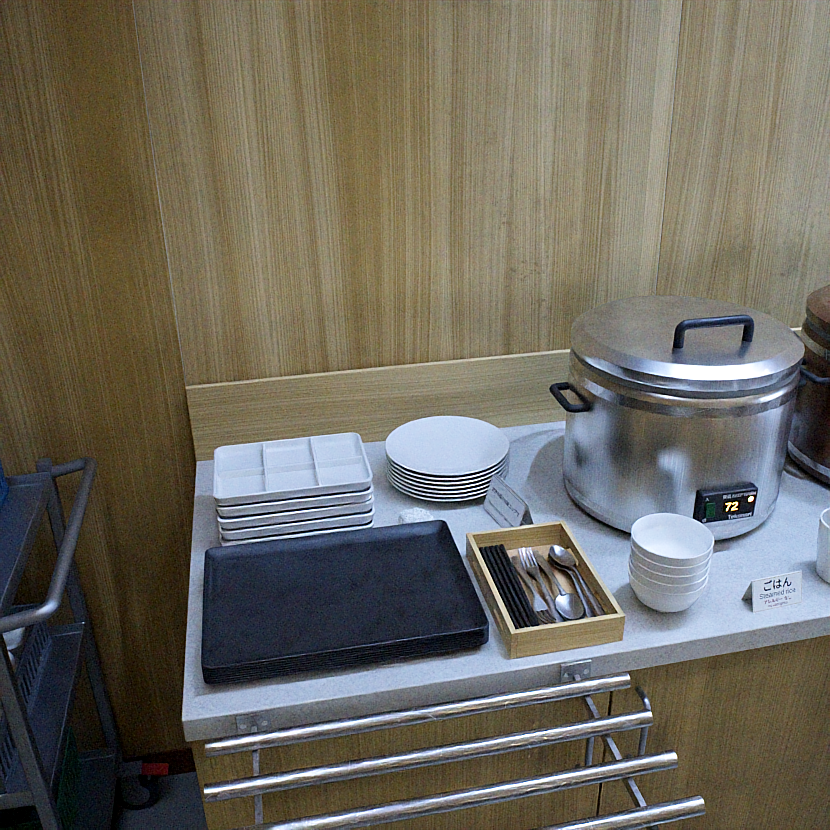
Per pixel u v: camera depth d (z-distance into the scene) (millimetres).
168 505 1759
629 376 1318
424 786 1256
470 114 1548
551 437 1769
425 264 1651
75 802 1776
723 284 1796
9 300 1525
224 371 1662
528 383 1779
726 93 1623
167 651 1912
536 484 1601
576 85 1562
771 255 1790
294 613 1228
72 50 1377
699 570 1196
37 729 1513
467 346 1741
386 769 1027
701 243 1746
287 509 1407
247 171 1514
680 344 1333
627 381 1328
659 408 1309
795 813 1473
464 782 1269
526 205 1640
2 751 1393
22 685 1521
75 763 1826
